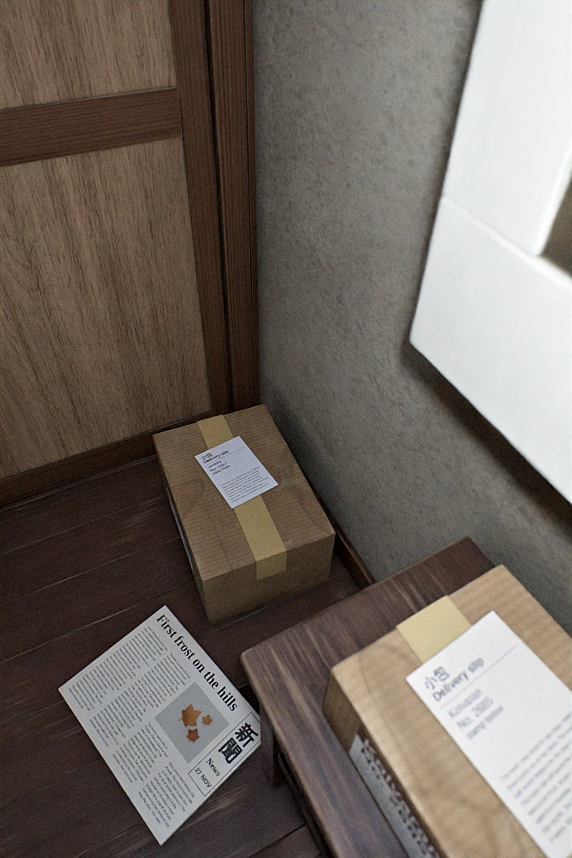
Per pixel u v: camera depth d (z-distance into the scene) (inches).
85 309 36.19
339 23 22.72
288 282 35.26
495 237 11.17
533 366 11.33
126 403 42.95
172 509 41.66
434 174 20.58
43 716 34.18
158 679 35.44
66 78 27.51
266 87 29.85
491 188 10.85
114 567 40.86
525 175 10.07
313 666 20.21
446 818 13.95
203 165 33.24
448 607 17.59
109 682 35.26
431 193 21.04
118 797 31.50
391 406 28.68
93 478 45.93
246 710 34.34
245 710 34.34
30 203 30.54
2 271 32.27
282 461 39.61
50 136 28.71
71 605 38.88
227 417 42.31
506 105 9.96
